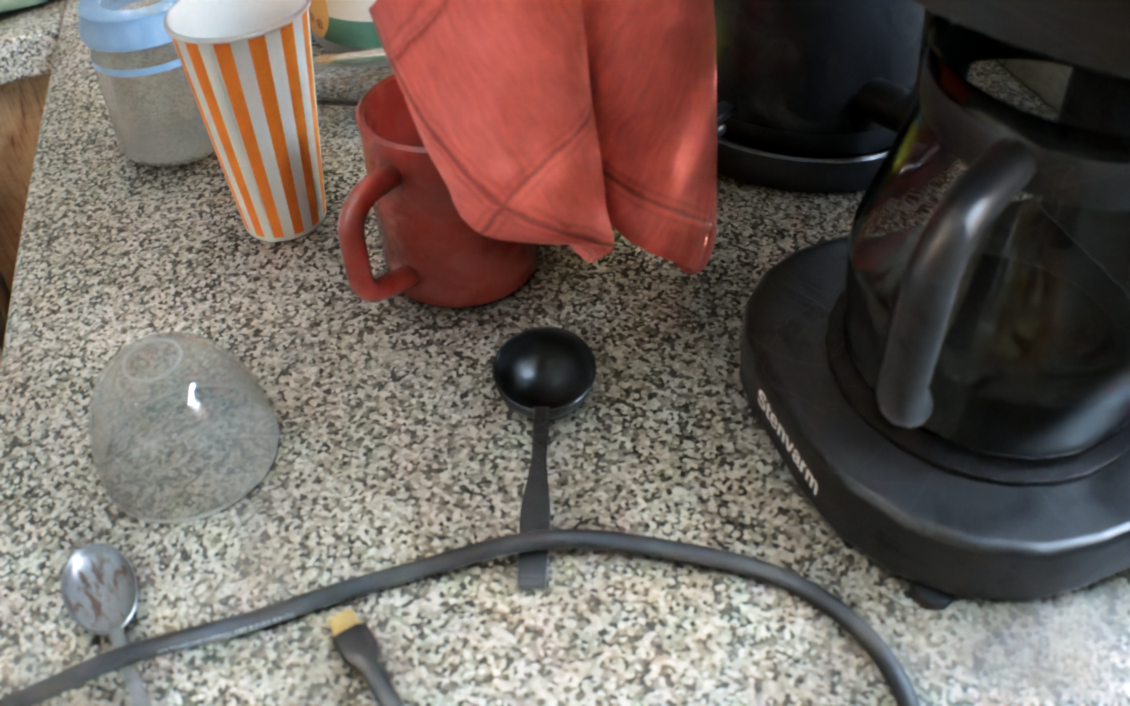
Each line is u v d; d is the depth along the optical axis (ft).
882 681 1.146
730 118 1.859
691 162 1.345
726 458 1.406
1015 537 1.129
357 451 1.438
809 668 1.164
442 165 1.201
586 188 1.230
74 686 1.131
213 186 1.945
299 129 1.671
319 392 1.526
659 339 1.585
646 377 1.526
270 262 1.762
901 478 1.201
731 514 1.335
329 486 1.393
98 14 1.779
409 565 1.260
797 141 1.823
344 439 1.455
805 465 1.281
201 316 1.663
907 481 1.198
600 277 1.699
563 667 1.181
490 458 1.421
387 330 1.622
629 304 1.647
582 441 1.438
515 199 1.191
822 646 1.185
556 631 1.217
